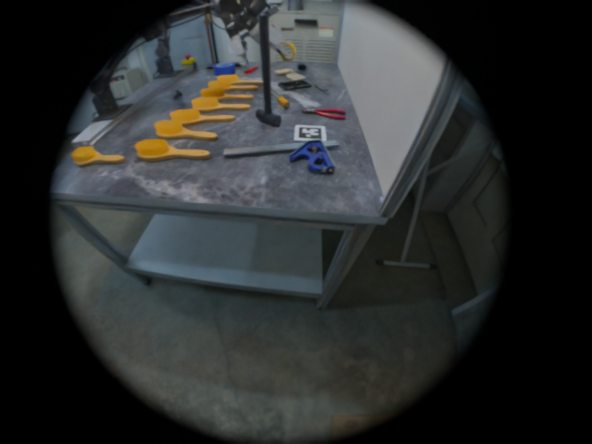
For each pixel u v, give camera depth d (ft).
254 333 2.964
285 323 3.054
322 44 4.458
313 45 4.504
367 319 3.057
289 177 1.538
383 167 1.429
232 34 2.958
